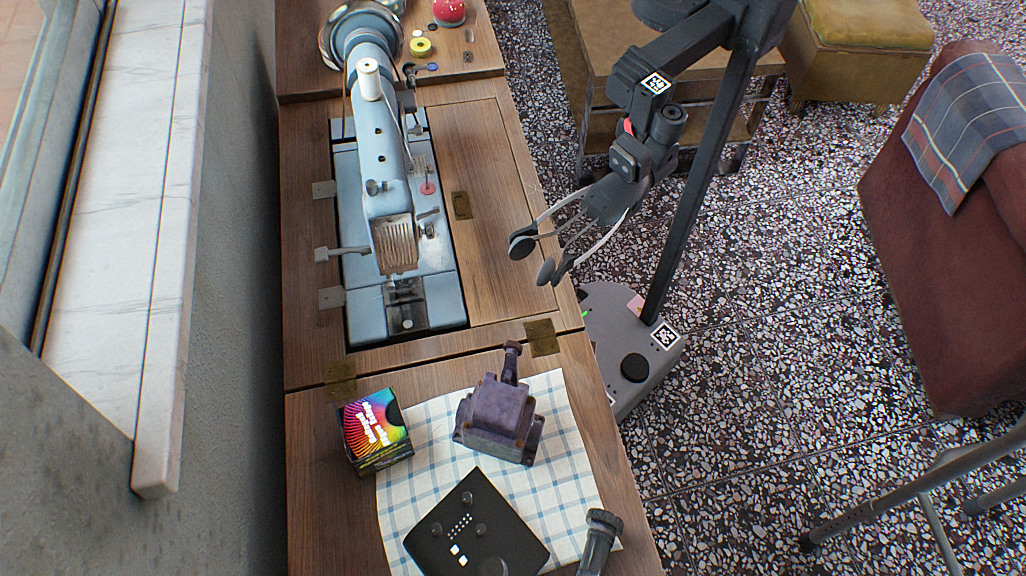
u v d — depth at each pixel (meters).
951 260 1.627
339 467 0.807
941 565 1.518
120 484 0.498
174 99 0.763
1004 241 1.465
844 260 2.027
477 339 0.922
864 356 1.832
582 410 0.870
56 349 0.570
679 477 1.601
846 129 2.383
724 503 1.571
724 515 1.555
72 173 0.675
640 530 0.785
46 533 0.398
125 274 0.619
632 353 1.592
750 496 1.585
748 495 1.586
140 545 0.515
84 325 0.585
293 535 0.759
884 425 1.714
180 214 0.664
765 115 2.402
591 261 1.967
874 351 1.843
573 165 2.196
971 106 1.560
